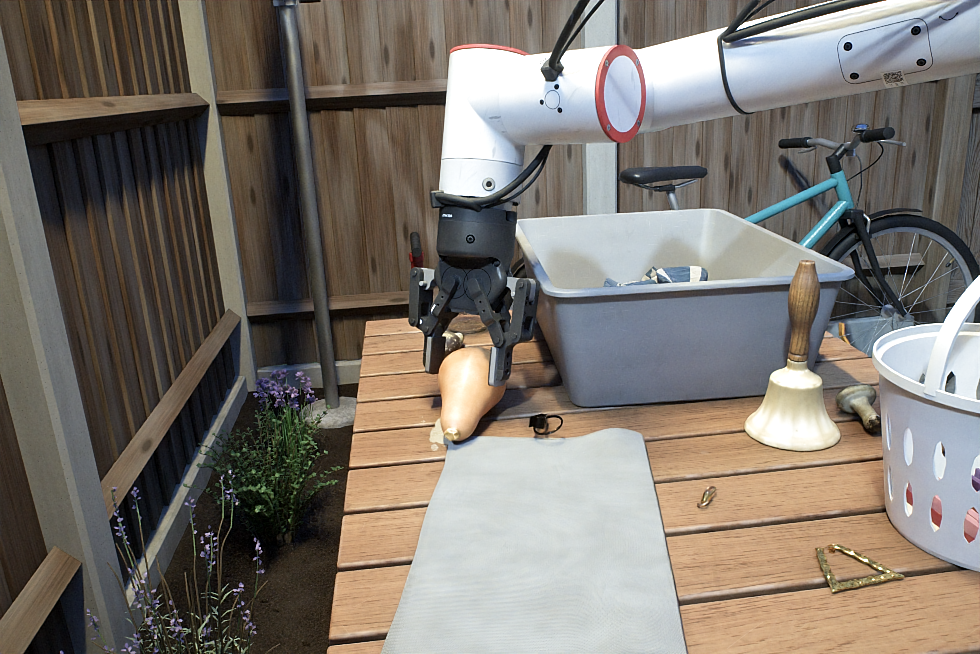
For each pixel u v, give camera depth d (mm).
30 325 1096
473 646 454
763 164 2590
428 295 789
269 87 2353
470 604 491
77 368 1344
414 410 794
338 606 499
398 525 588
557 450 688
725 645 447
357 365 2621
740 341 752
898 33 563
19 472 1134
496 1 2350
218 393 2307
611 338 741
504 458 679
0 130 1038
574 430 731
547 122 660
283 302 2543
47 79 1313
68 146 1388
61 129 1296
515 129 687
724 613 474
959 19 537
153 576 1558
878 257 2729
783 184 2627
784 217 2655
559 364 833
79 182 1430
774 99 647
